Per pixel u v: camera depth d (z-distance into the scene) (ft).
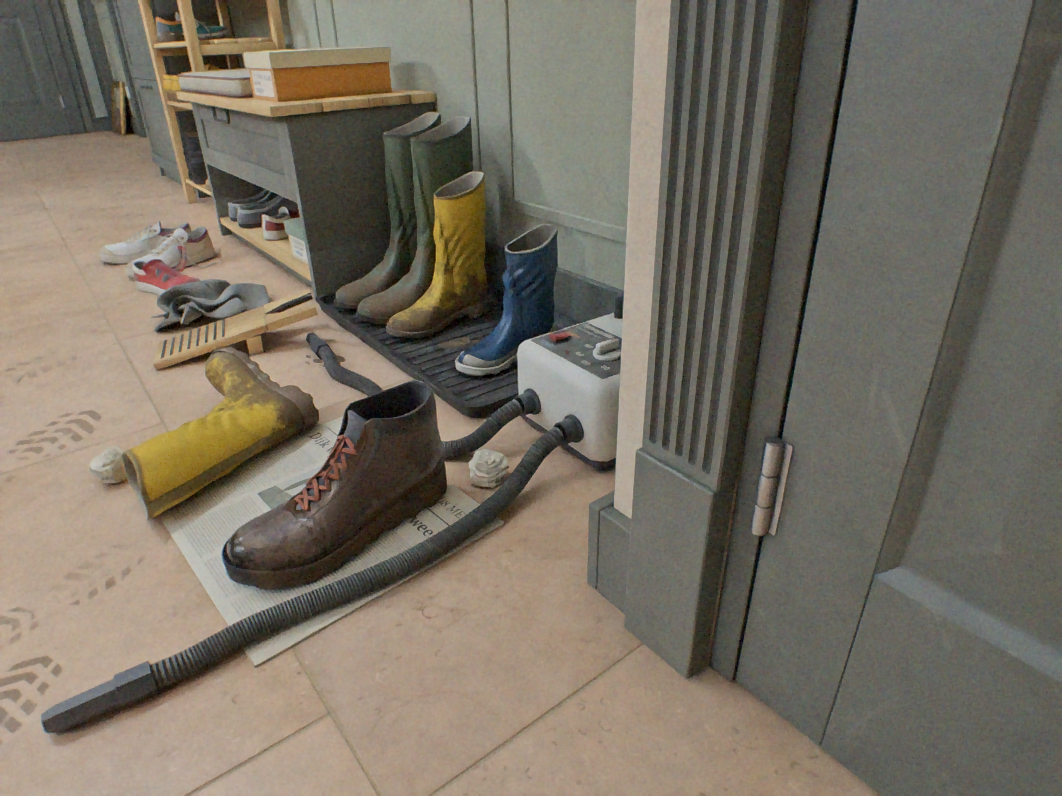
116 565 2.752
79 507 3.105
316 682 2.235
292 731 2.073
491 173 5.168
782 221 1.535
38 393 4.148
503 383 4.056
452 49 5.071
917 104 1.233
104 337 4.925
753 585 2.002
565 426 3.173
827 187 1.425
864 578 1.653
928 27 1.178
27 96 16.272
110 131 17.379
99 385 4.226
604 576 2.496
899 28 1.216
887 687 1.696
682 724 2.068
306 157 5.002
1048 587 1.323
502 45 4.568
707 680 2.208
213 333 4.585
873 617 1.667
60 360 4.581
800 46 1.383
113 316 5.304
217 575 2.675
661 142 1.740
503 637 2.390
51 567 2.745
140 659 2.324
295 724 2.095
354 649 2.355
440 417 3.776
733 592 2.050
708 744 2.006
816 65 1.360
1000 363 1.290
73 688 2.217
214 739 2.050
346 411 2.783
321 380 4.215
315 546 2.604
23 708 2.145
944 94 1.192
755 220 1.500
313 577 2.611
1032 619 1.385
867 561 1.631
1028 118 1.120
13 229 8.045
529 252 3.995
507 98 4.702
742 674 2.133
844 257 1.443
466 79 5.049
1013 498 1.324
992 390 1.317
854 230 1.407
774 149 1.446
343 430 2.798
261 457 3.430
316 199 5.166
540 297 4.188
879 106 1.288
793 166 1.471
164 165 10.237
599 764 1.960
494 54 4.698
